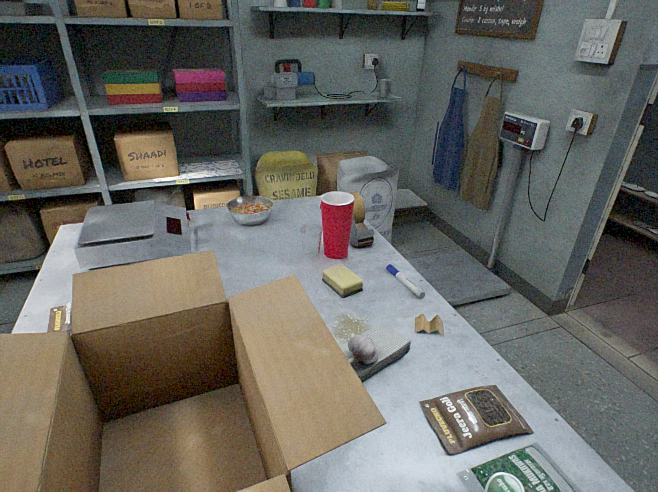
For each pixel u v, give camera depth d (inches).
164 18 79.15
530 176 86.61
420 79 119.26
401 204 121.53
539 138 79.01
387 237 105.93
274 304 23.55
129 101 85.55
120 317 22.90
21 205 88.64
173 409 26.26
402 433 25.34
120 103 85.22
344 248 42.76
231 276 39.93
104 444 24.03
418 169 127.61
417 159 127.28
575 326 84.94
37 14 78.41
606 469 23.63
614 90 67.46
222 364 26.83
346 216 40.64
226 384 27.79
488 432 24.73
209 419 25.68
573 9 72.01
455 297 87.71
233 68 101.13
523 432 25.27
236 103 89.29
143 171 90.60
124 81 83.58
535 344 79.87
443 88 109.81
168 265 25.74
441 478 22.92
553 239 83.45
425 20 111.72
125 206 45.65
